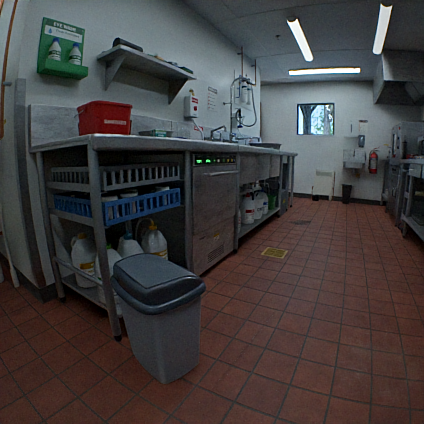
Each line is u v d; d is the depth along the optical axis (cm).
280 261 193.3
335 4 180.3
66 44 113.5
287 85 468.5
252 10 211.0
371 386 71.1
